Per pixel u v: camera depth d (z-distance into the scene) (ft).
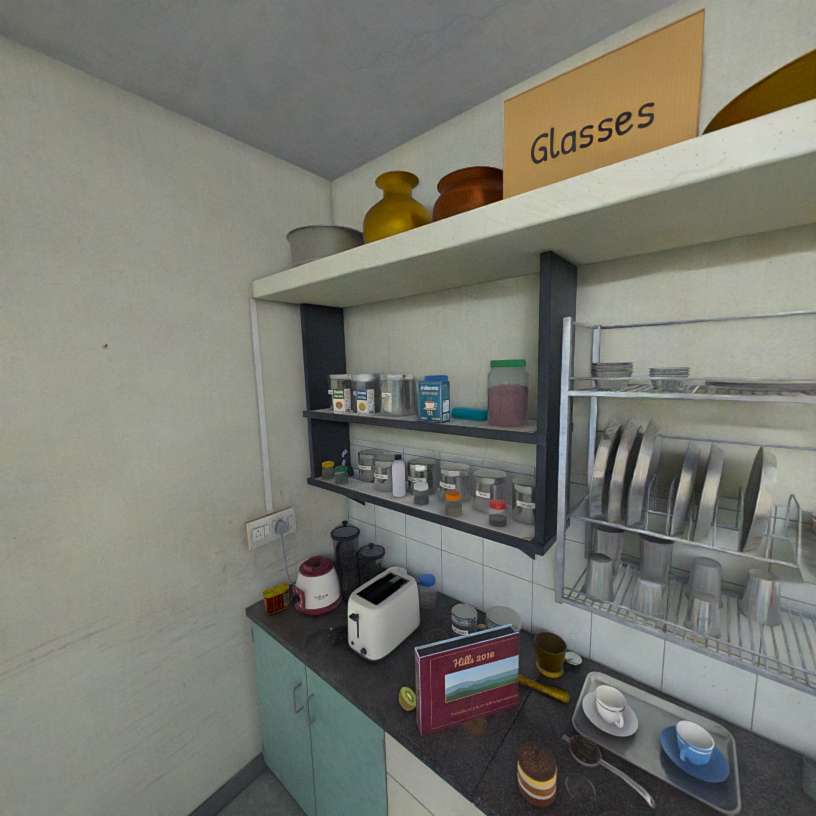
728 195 2.166
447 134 4.469
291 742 4.839
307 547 5.944
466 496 4.584
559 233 2.737
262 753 5.439
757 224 2.666
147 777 4.397
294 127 4.486
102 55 3.389
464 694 3.394
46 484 3.559
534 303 4.056
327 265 3.934
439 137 4.542
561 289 3.397
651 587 2.899
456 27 3.208
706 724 3.310
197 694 4.777
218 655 4.953
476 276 4.042
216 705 4.977
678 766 3.012
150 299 4.102
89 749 3.952
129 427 4.033
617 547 3.464
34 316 3.422
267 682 5.080
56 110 3.443
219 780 5.079
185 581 4.575
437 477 5.180
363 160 5.253
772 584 2.804
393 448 5.653
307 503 5.888
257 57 3.459
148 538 4.241
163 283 4.187
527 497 3.873
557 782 2.926
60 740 3.765
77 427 3.705
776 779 2.904
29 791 3.612
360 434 6.120
